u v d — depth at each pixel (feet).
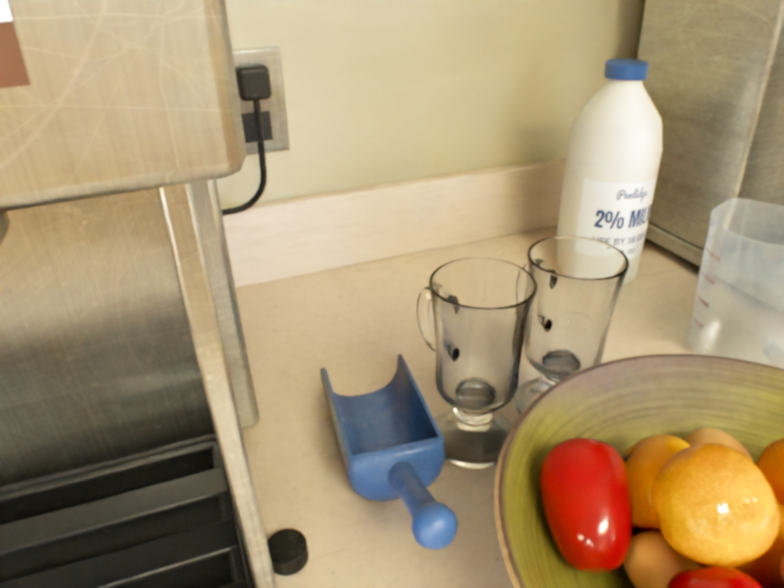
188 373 1.392
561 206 2.266
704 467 0.960
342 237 2.401
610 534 1.016
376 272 2.424
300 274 2.412
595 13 2.421
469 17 2.232
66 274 1.176
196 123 0.476
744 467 0.956
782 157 2.096
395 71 2.227
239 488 0.927
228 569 1.214
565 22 2.390
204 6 0.438
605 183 2.041
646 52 2.335
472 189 2.525
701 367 1.436
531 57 2.410
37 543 1.151
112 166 0.467
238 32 1.960
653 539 1.070
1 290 1.141
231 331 1.382
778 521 0.938
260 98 1.982
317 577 1.210
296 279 2.387
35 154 0.441
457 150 2.489
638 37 2.554
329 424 1.625
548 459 1.142
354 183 2.386
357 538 1.294
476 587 1.180
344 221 2.370
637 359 1.439
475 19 2.245
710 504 0.922
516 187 2.606
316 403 1.705
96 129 0.450
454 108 2.392
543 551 1.087
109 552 1.252
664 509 0.974
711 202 2.192
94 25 0.416
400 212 2.447
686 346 1.905
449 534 1.040
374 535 1.300
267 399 1.725
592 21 2.433
